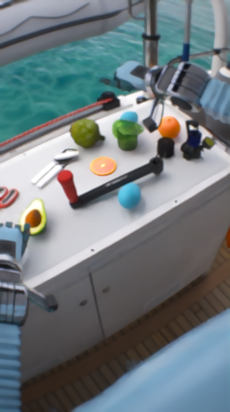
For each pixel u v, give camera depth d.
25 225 0.596
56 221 0.827
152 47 1.016
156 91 0.518
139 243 0.855
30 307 0.757
